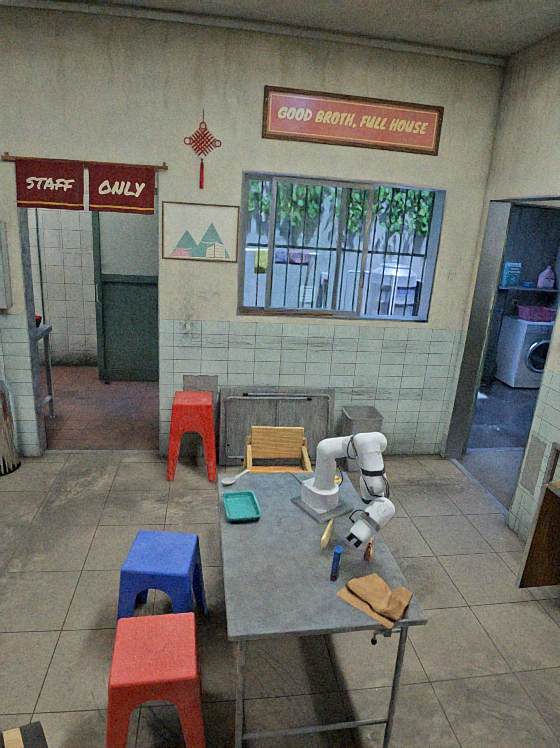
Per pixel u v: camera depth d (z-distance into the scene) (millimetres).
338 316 3641
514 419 5059
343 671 2034
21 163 2975
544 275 6156
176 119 3071
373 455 1589
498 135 3342
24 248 3213
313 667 2044
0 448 3276
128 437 4055
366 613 1423
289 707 1860
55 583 2403
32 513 2946
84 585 2407
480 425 4837
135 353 5334
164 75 2983
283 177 3323
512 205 3563
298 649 2130
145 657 1522
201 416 3346
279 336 3618
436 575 2658
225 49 2987
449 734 1786
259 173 3242
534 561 2364
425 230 5871
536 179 2944
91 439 3970
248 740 1724
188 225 3278
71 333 5670
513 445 4416
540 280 6212
